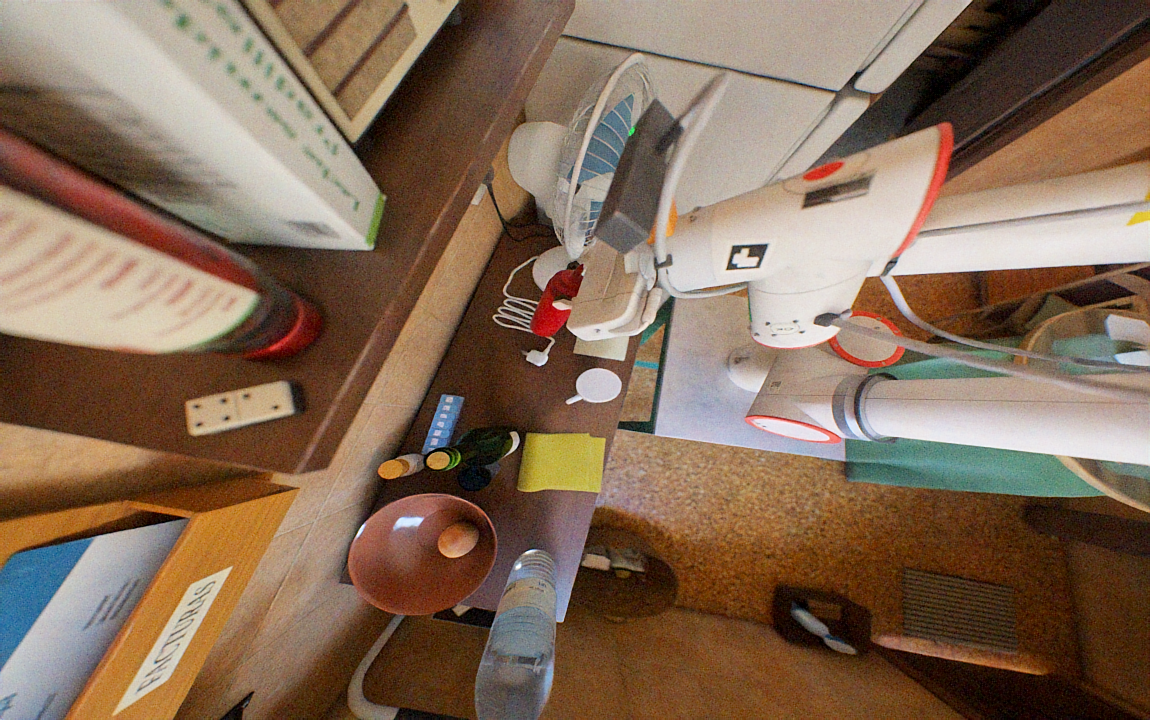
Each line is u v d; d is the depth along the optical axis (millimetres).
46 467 167
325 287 154
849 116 423
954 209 197
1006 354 858
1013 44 1548
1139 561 1225
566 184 378
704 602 1241
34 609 165
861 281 196
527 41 216
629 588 1148
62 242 68
